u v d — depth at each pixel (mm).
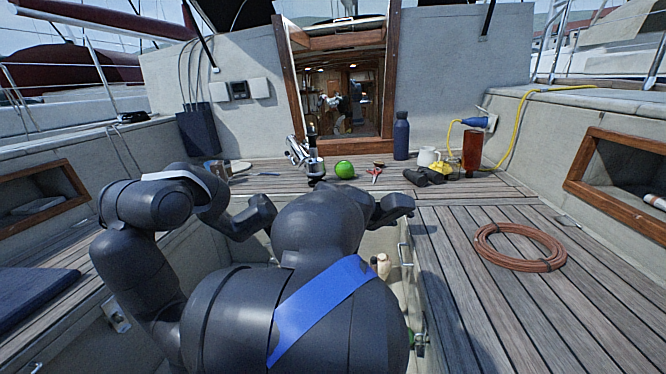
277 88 1604
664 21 3836
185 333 224
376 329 194
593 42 3729
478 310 521
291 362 194
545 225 762
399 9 1312
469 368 422
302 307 208
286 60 1491
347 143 1620
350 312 205
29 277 693
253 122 1720
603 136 705
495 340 461
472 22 1324
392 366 187
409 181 1162
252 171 1521
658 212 645
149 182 527
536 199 907
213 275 257
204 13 1507
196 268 1108
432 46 1393
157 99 1748
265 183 1314
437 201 963
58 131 2488
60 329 606
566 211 825
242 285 236
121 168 1314
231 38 1519
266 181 1340
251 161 1730
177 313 605
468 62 1401
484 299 543
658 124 584
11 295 629
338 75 6719
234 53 1553
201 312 224
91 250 476
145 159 1457
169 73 1661
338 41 2052
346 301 213
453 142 1591
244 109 1691
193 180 610
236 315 215
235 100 1674
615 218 667
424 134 1595
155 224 489
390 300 219
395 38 1368
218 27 1695
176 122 1722
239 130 1759
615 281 554
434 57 1414
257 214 865
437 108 1521
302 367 192
